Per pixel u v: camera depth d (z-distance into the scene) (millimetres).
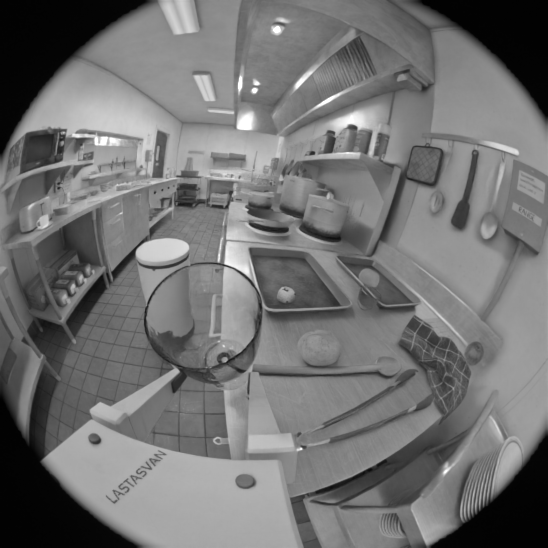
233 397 234
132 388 792
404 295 635
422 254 685
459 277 508
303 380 284
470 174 389
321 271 622
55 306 609
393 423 218
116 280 1562
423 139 578
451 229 537
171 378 115
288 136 2717
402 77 432
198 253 2477
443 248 580
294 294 457
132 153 3847
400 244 810
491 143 256
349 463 162
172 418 747
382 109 776
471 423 296
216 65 1172
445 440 366
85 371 688
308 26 479
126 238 1696
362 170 943
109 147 3361
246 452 52
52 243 848
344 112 1168
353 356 348
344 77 811
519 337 231
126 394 739
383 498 243
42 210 455
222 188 5398
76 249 1147
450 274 548
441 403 235
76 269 1000
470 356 330
